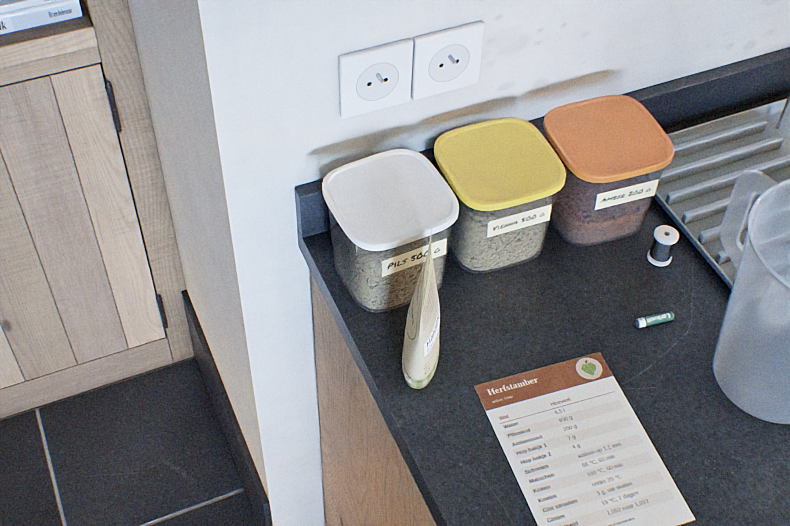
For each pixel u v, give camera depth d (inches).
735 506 39.46
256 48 40.35
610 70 49.87
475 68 45.53
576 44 47.59
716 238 48.43
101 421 80.71
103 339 78.94
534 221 45.09
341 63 42.23
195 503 76.17
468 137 45.95
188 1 39.74
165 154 64.42
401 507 46.99
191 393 82.60
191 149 51.85
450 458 40.62
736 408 42.43
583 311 45.68
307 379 58.29
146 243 73.49
